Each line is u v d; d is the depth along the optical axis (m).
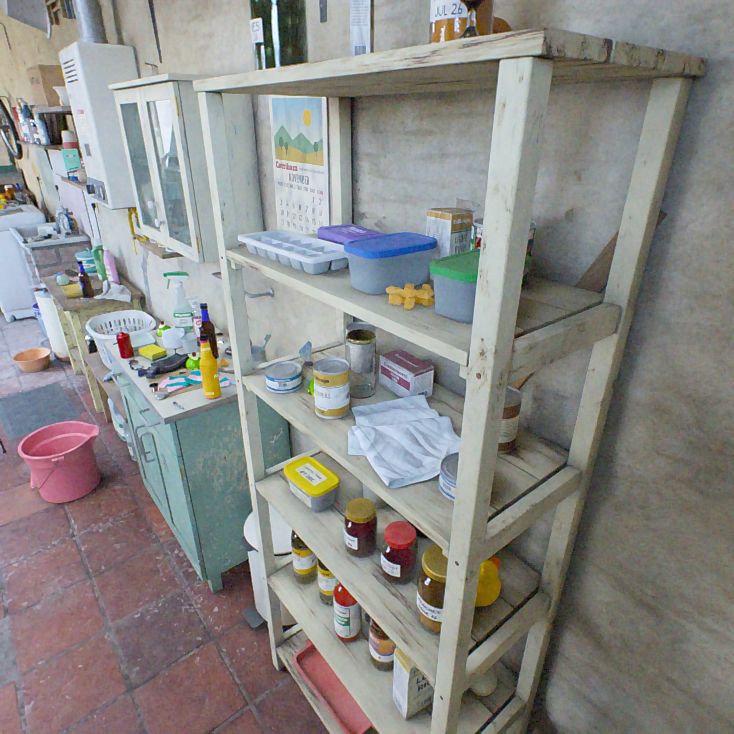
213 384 1.649
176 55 1.815
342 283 0.841
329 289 0.811
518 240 0.508
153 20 1.876
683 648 0.869
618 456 0.864
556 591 1.014
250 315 1.944
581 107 0.751
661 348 0.757
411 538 1.014
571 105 0.762
